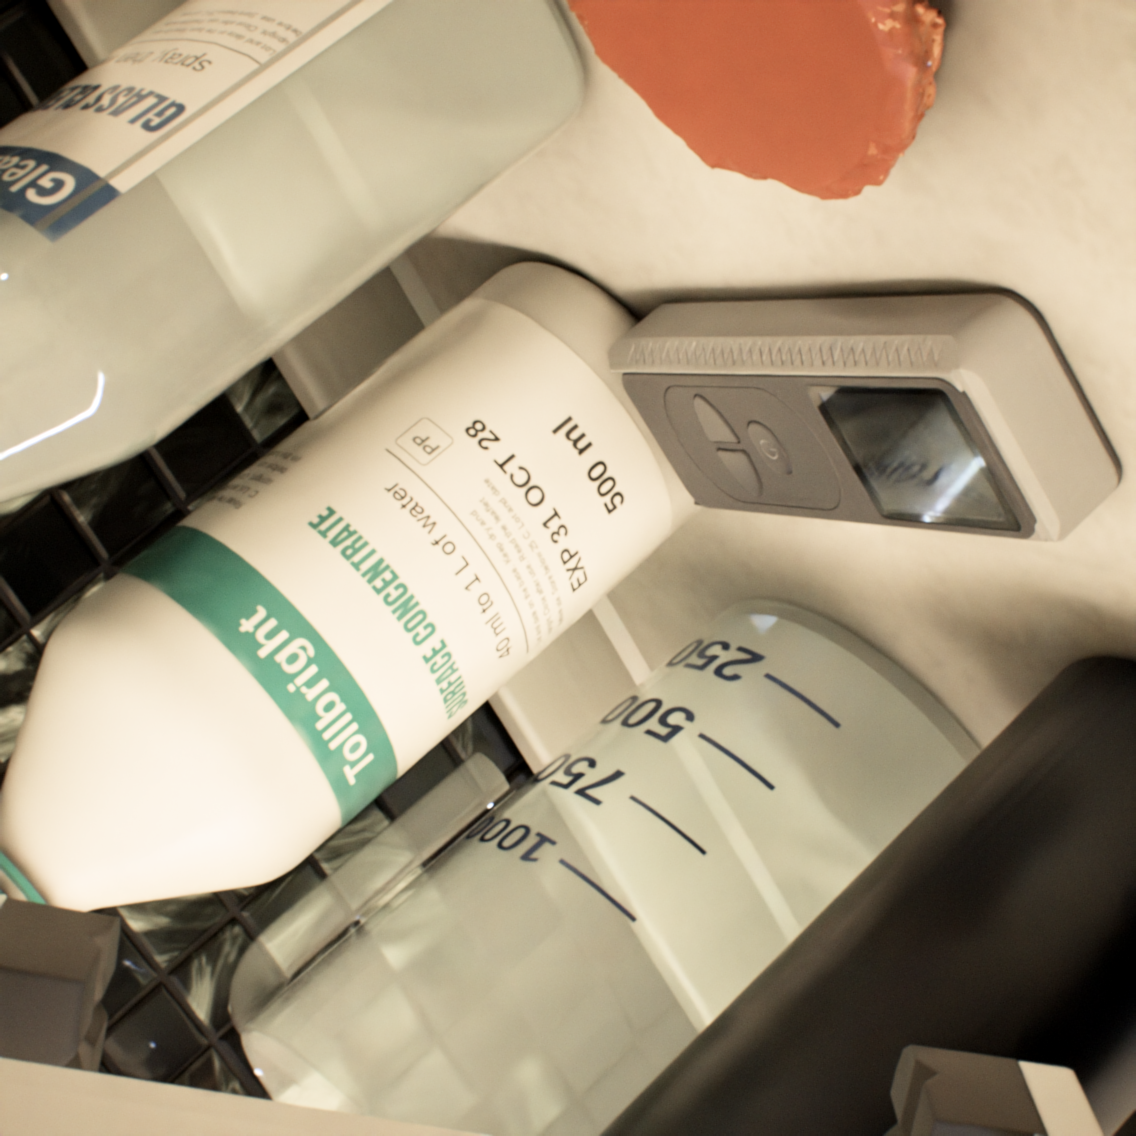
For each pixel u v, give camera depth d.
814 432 0.470
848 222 0.455
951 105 0.409
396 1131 0.157
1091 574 0.474
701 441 0.509
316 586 0.501
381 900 0.662
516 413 0.524
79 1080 0.156
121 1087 0.156
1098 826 0.454
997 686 0.533
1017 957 0.441
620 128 0.494
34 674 0.594
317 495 0.512
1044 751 0.471
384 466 0.515
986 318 0.427
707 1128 0.428
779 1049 0.436
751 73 0.404
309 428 0.533
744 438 0.494
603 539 0.534
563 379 0.529
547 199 0.538
